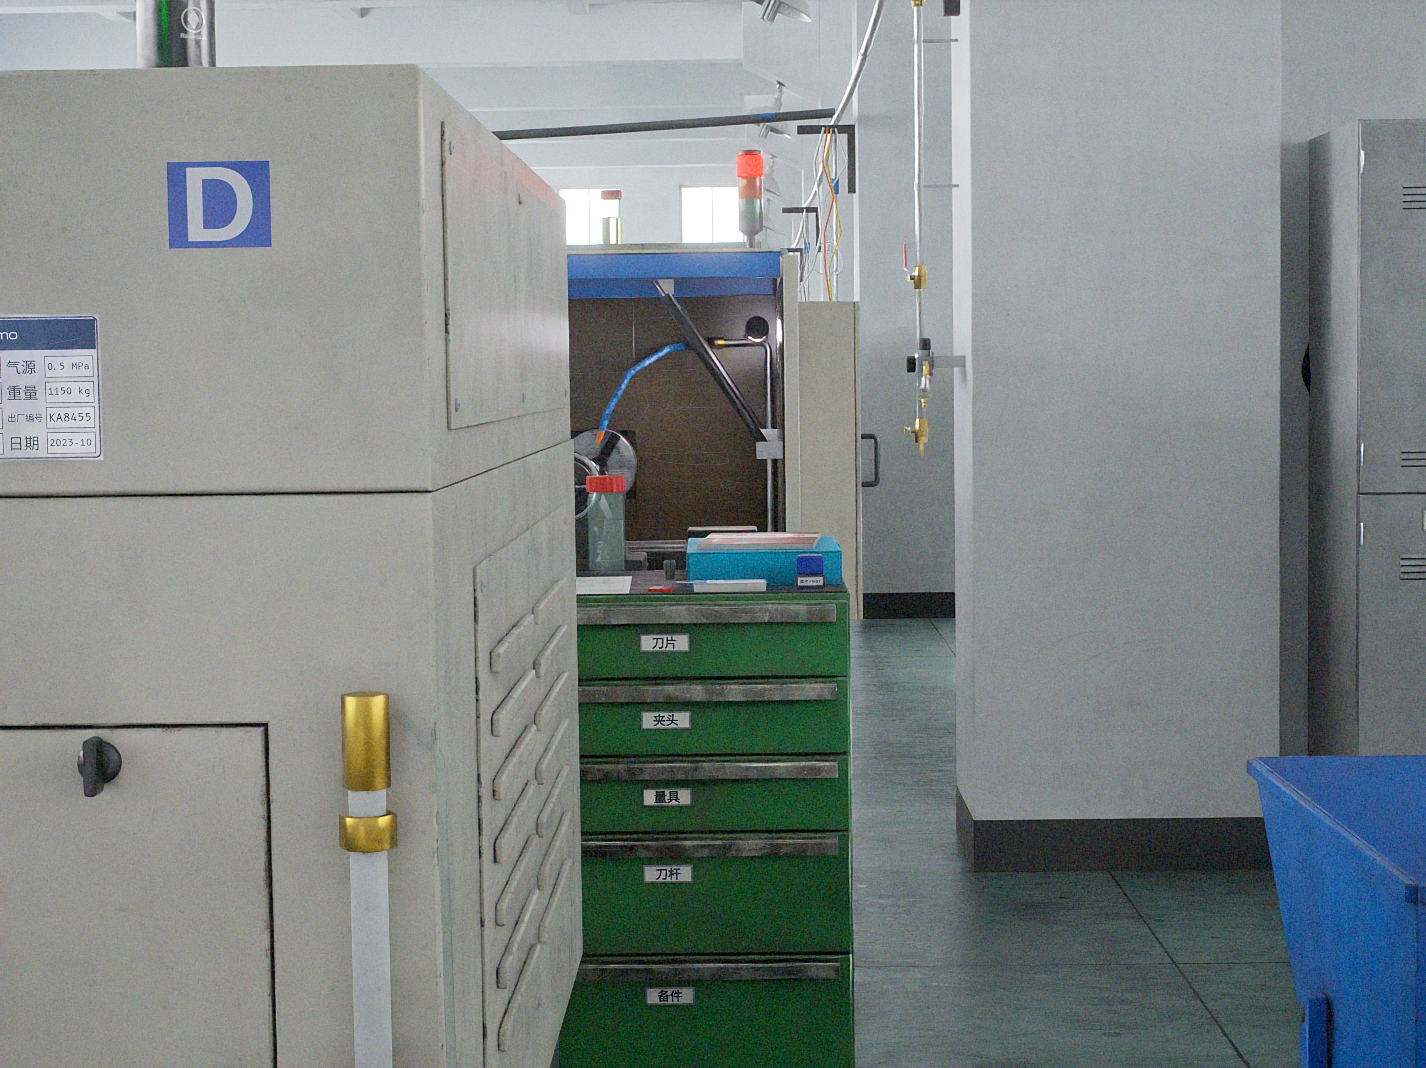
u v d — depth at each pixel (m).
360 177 1.387
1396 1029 2.552
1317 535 5.962
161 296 1.393
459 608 1.526
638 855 3.634
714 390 5.146
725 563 3.758
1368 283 5.522
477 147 1.636
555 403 2.253
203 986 1.421
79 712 1.411
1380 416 5.543
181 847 1.415
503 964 1.692
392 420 1.396
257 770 1.412
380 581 1.403
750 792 3.659
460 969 1.507
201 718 1.410
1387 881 2.535
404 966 1.418
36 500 1.403
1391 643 5.578
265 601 1.405
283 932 1.418
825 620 3.605
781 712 3.650
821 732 3.651
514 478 1.888
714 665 3.647
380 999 1.386
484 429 1.681
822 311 4.902
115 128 1.387
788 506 4.129
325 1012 1.421
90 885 1.418
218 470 1.400
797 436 4.121
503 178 1.803
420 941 1.417
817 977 3.643
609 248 6.840
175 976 1.421
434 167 1.432
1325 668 5.896
